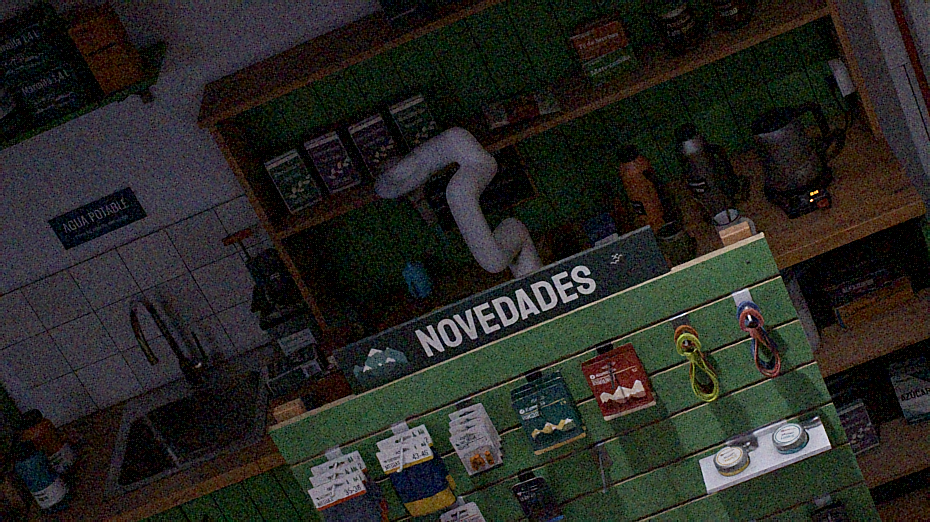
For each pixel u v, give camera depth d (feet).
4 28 14.500
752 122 14.862
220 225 16.057
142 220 16.034
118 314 16.434
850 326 15.381
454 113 15.641
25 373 16.679
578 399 10.823
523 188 15.990
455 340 10.606
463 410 10.742
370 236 16.169
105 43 14.369
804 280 15.966
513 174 15.919
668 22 14.780
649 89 15.629
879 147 15.066
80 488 15.801
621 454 11.030
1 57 14.346
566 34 15.347
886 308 15.370
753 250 10.399
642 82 14.799
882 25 15.515
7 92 14.790
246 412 16.515
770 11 14.933
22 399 16.853
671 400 10.861
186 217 16.042
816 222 14.475
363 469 10.886
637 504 11.216
